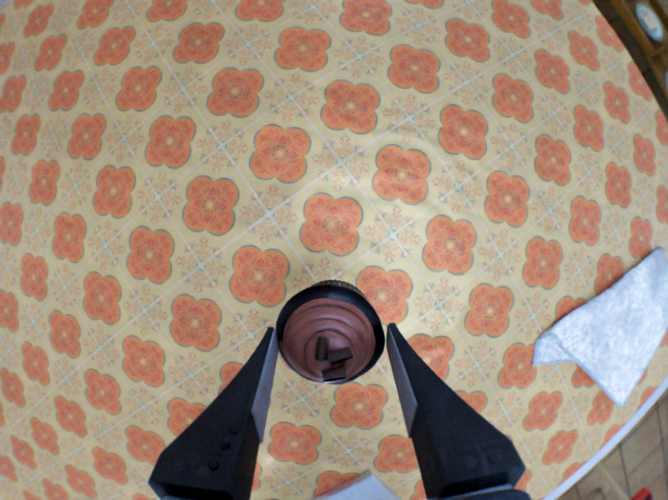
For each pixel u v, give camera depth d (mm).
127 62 323
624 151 336
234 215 331
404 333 337
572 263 339
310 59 327
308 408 339
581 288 340
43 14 316
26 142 323
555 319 340
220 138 329
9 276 328
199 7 322
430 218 334
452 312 338
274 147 330
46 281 329
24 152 323
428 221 334
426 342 338
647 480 1124
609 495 1118
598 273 340
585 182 336
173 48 324
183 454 86
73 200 327
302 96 328
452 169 333
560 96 332
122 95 324
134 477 339
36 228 327
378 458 342
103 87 323
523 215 336
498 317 339
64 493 339
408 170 333
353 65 328
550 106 333
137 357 334
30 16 315
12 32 315
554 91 332
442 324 338
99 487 339
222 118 328
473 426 95
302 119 329
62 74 321
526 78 331
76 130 324
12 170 324
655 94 1055
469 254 336
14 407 334
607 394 342
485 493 68
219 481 78
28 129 322
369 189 333
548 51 330
